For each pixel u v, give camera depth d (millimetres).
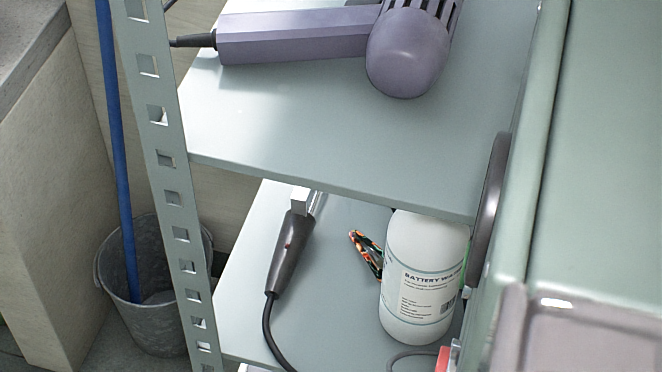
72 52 1480
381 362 922
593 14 374
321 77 735
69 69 1483
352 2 745
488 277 290
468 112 712
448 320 919
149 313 1651
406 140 691
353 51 724
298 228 991
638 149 325
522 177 312
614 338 295
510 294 289
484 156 682
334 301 969
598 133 330
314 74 738
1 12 1394
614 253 294
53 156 1496
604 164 320
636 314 282
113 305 1909
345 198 1062
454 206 650
